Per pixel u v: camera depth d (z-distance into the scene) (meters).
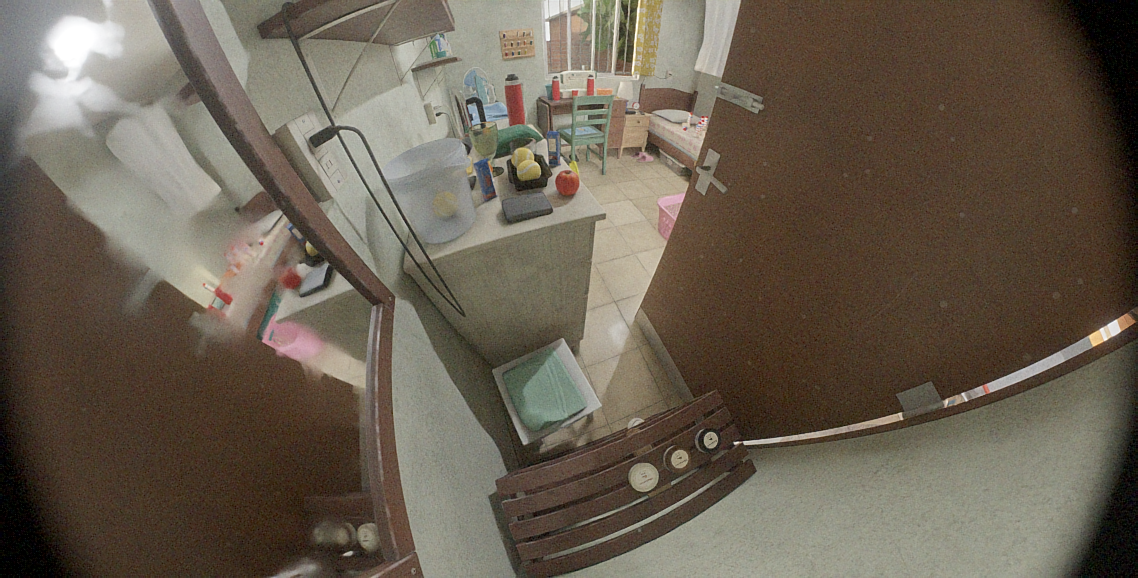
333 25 0.143
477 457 0.542
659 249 1.753
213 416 0.050
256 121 0.091
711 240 0.665
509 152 0.779
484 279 0.610
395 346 0.375
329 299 0.215
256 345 0.103
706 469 0.460
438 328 0.623
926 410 0.131
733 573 0.172
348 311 0.249
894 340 0.209
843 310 0.314
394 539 0.146
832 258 0.319
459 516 0.321
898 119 0.117
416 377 0.414
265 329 0.116
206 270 0.065
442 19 0.344
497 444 0.756
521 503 0.436
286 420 0.111
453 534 0.273
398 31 0.324
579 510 0.427
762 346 0.564
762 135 0.374
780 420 0.516
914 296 0.168
